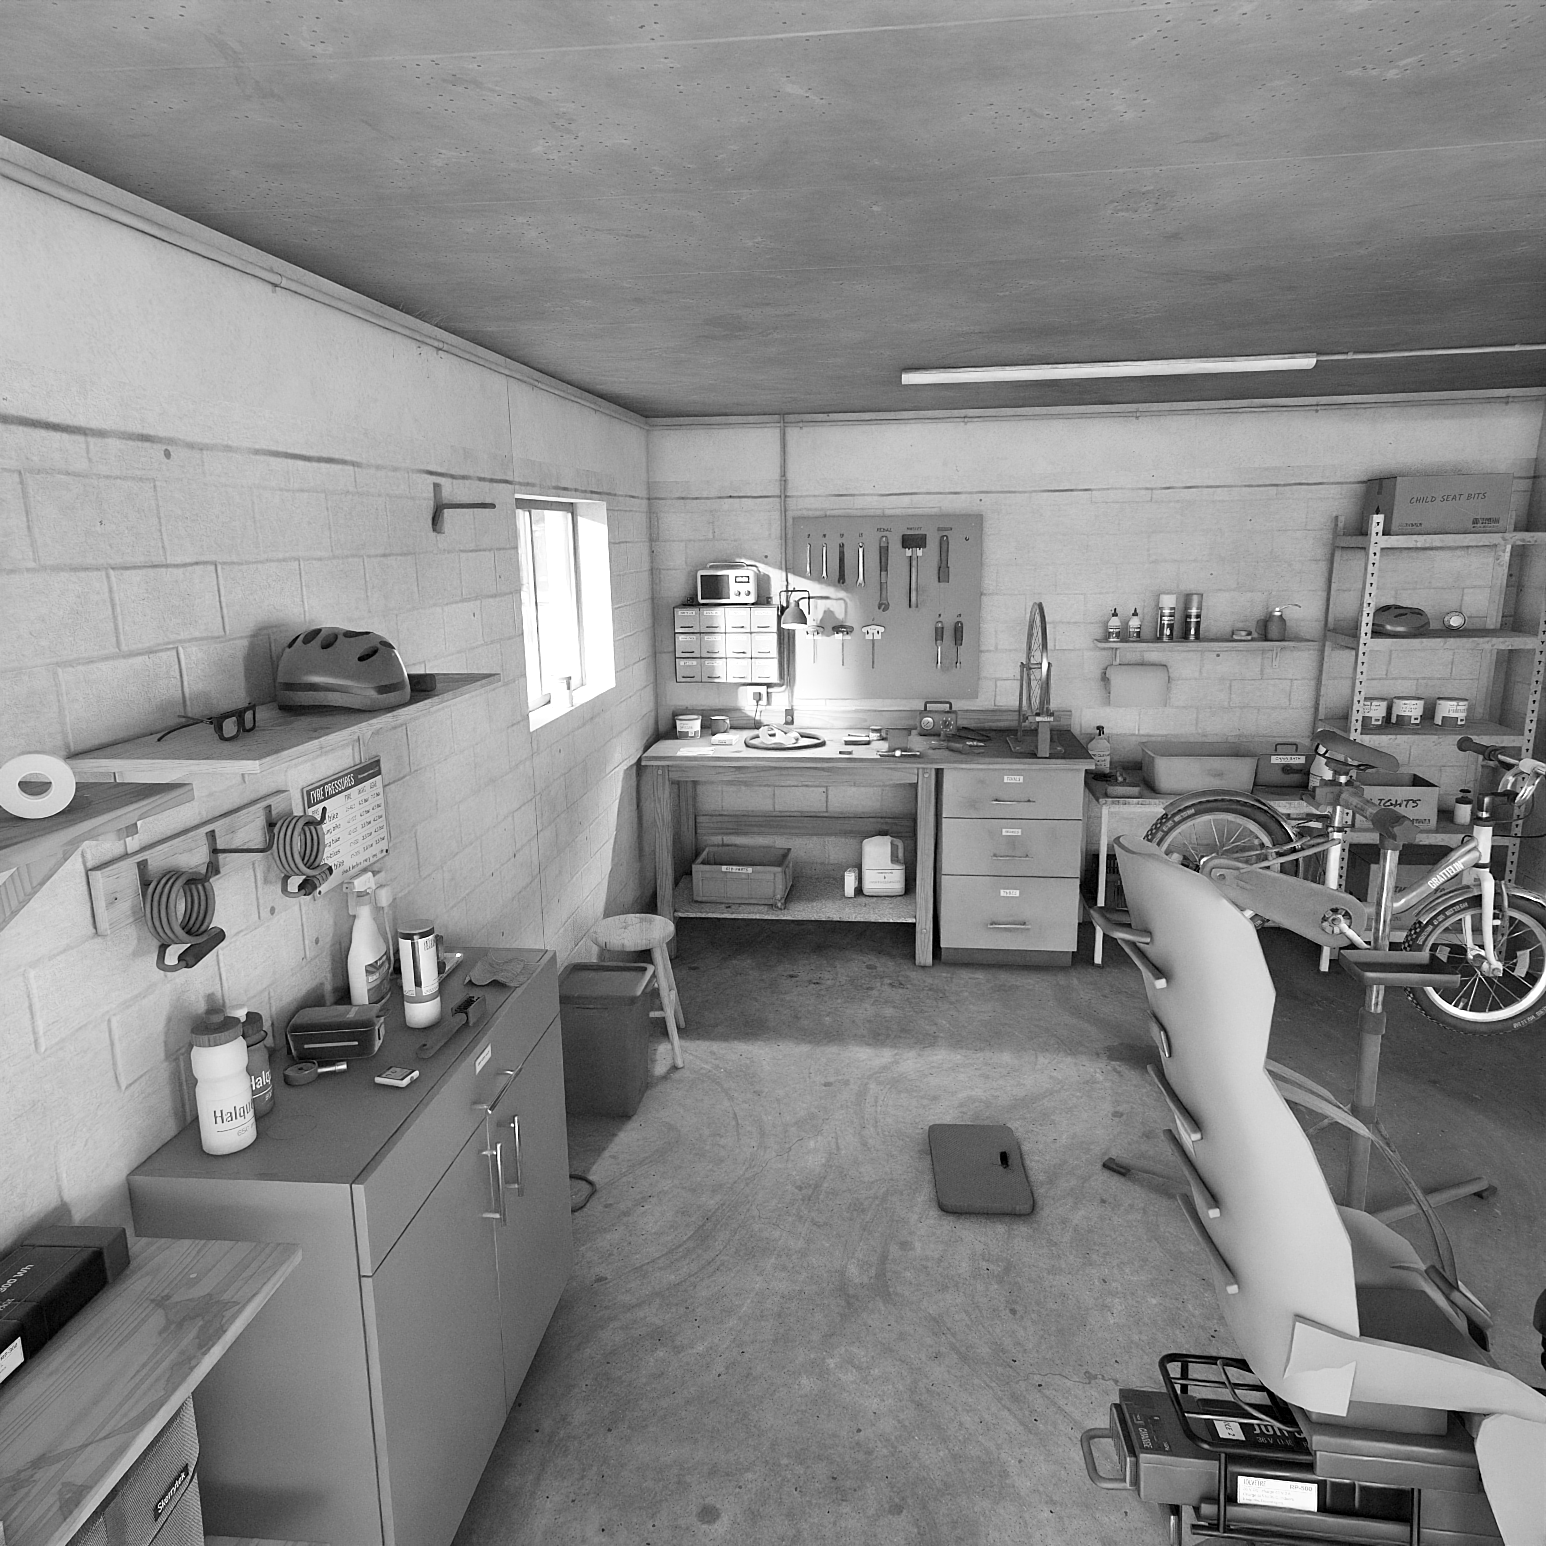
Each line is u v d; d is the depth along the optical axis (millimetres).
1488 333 3063
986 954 4589
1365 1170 2644
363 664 1840
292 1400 1678
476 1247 2016
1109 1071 3686
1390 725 4588
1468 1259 2758
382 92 1254
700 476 4836
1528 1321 2552
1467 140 1491
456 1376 1937
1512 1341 2491
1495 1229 2872
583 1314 2588
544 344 2901
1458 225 1918
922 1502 2089
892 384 3800
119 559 1595
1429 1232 1213
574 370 3369
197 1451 1422
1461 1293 1177
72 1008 1516
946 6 1065
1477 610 4607
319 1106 1803
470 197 1637
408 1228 1735
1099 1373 2393
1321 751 4346
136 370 1631
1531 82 1304
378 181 1563
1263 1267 1102
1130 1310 2579
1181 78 1250
